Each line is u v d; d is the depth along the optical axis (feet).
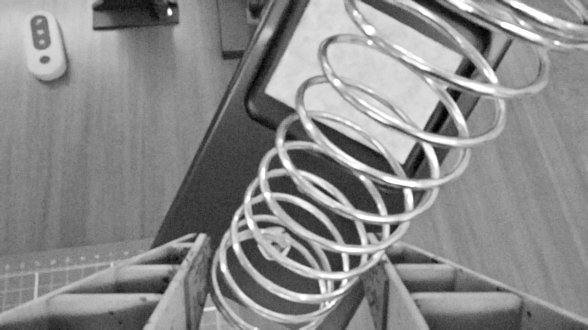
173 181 1.199
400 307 0.292
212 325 1.059
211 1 1.442
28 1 1.390
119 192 1.176
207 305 1.075
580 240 1.220
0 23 1.351
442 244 1.187
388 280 0.325
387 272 0.332
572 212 1.250
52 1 1.396
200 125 1.269
